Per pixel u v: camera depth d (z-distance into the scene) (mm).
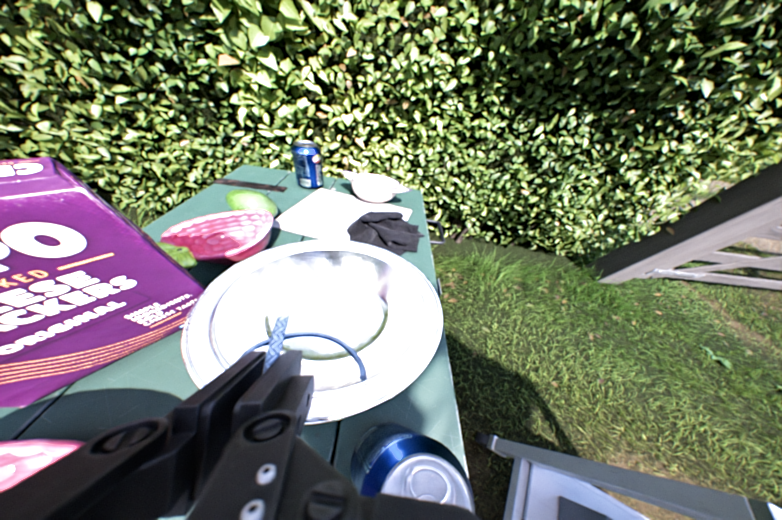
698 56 515
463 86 759
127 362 220
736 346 1052
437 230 1327
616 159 755
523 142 840
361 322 282
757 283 1319
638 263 1102
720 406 823
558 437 664
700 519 248
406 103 680
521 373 791
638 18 542
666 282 1370
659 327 1085
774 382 946
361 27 536
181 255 267
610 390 776
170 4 518
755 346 1092
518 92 785
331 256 310
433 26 589
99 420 187
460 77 678
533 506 406
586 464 359
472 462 589
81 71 603
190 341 187
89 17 589
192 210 413
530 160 890
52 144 673
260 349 220
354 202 524
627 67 572
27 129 662
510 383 763
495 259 1293
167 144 799
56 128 665
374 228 423
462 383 737
